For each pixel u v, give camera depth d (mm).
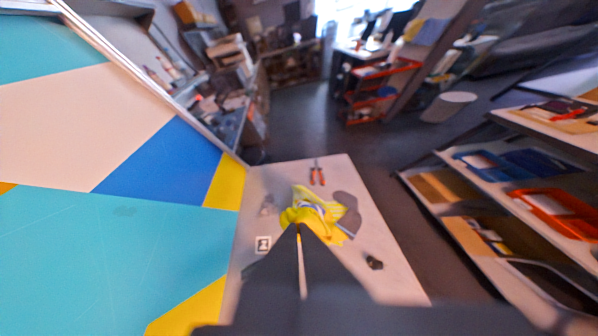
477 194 772
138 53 797
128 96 225
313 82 3377
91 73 186
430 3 960
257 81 2151
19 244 121
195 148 353
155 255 222
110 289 168
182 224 279
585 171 517
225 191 451
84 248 155
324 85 3080
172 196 268
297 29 2770
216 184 411
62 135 154
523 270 600
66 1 473
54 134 149
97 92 189
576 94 1139
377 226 378
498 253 672
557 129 415
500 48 1681
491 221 735
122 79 221
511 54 1563
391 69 1146
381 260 329
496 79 1829
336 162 566
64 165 152
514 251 665
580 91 1150
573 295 504
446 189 826
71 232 148
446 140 1361
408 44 1176
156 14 981
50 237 136
